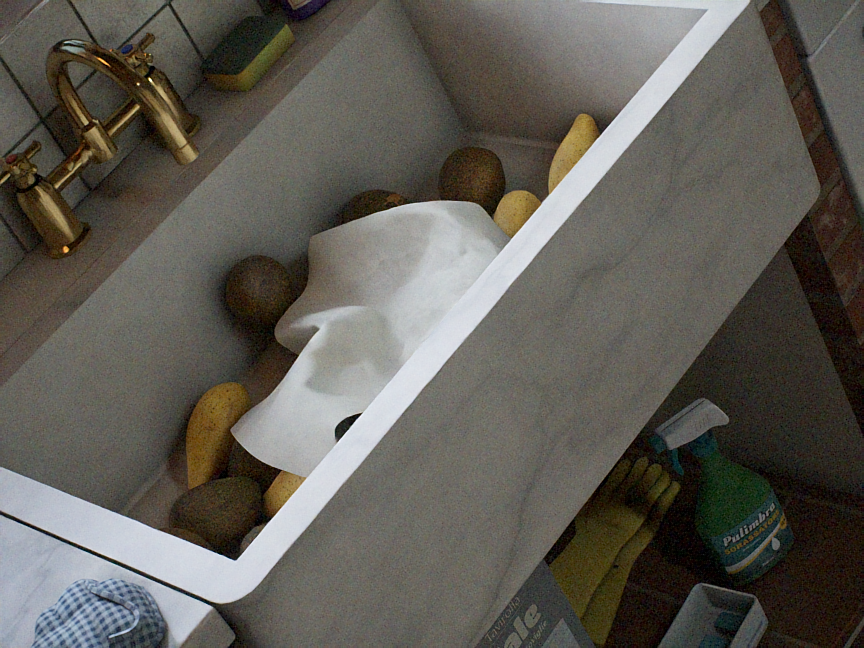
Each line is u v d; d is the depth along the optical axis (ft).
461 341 5.336
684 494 8.327
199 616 4.946
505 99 7.132
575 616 7.576
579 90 6.803
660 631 7.815
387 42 7.102
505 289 5.428
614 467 8.633
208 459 6.424
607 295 5.752
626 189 5.727
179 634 4.927
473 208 6.469
